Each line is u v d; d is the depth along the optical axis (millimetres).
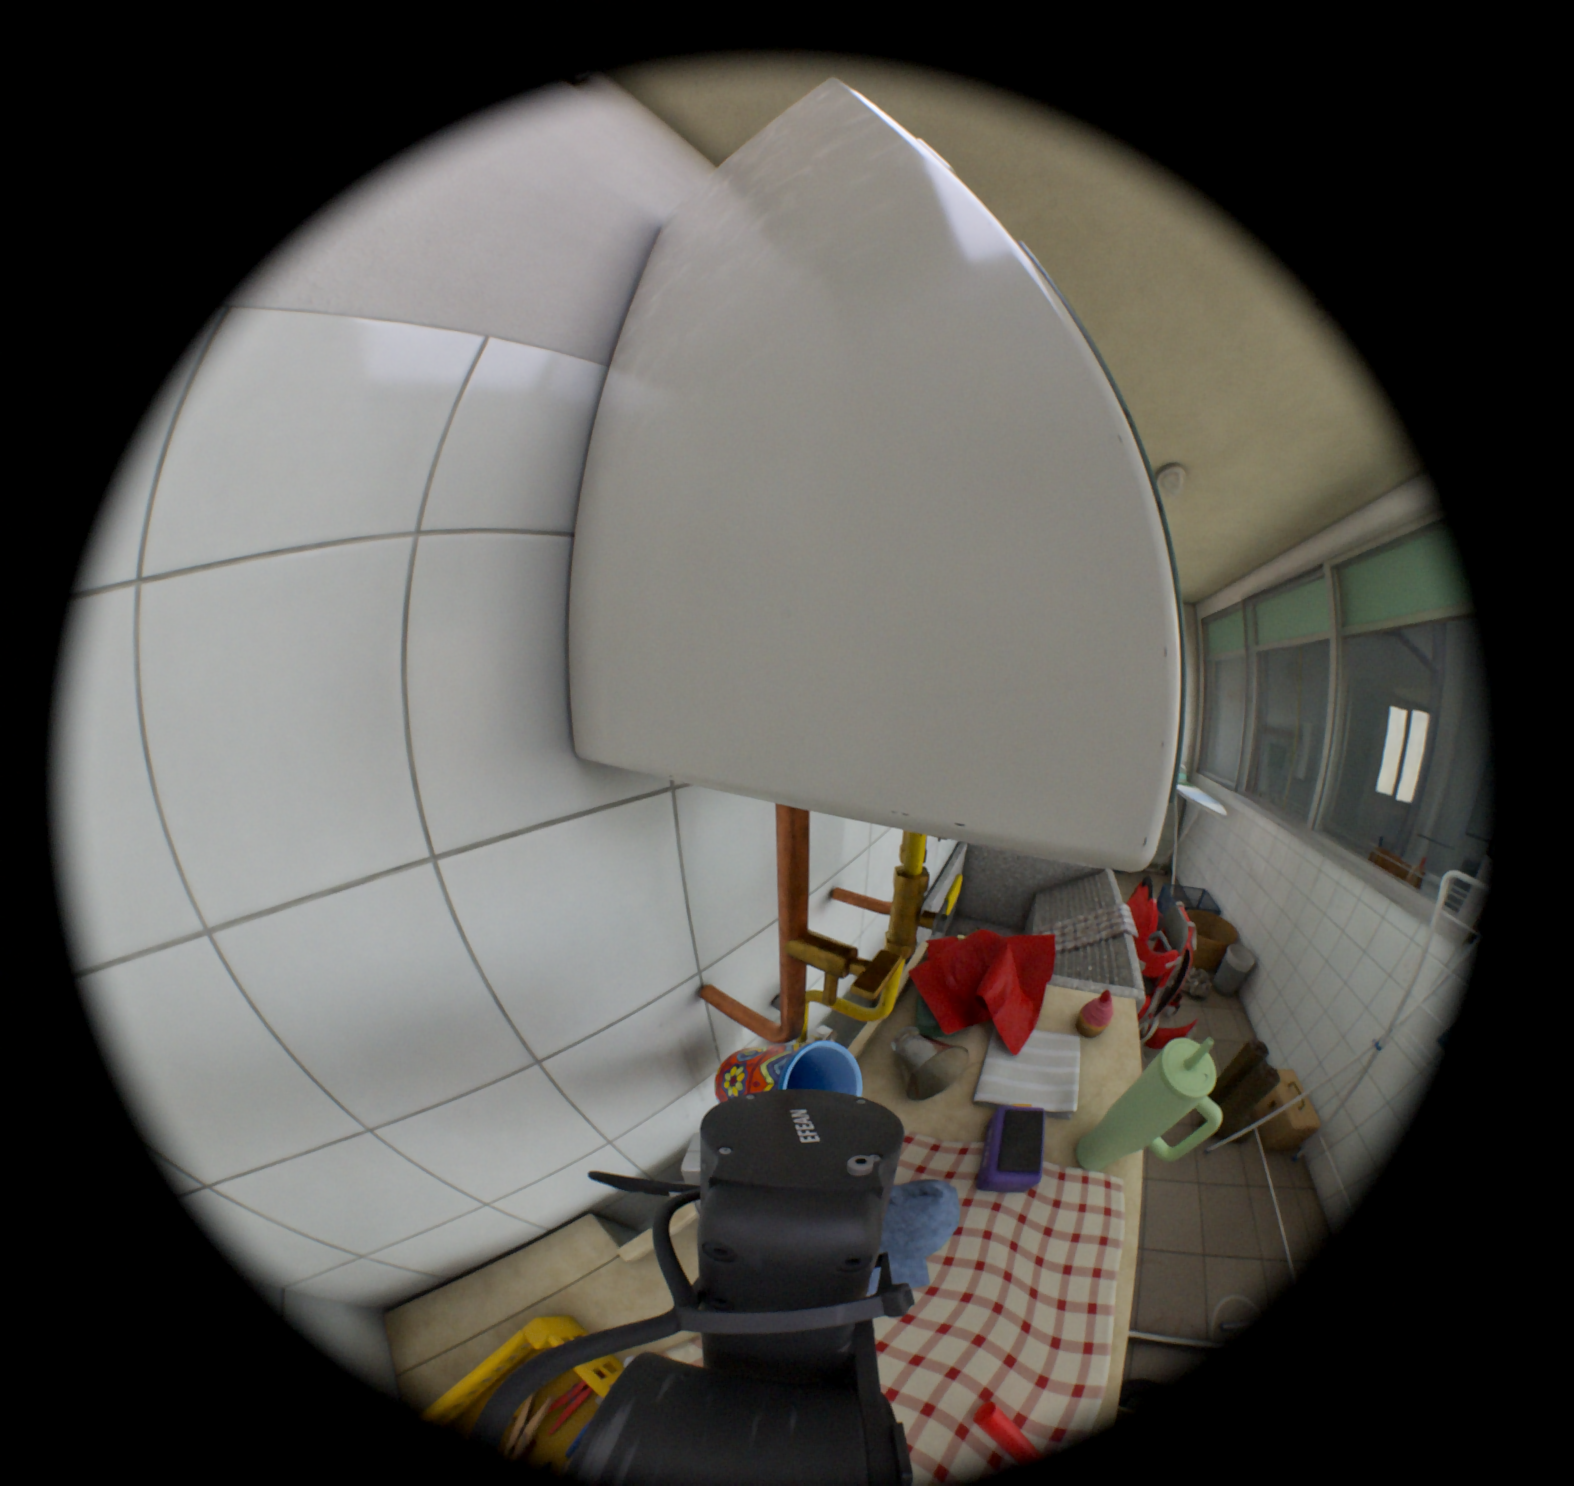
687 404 75
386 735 89
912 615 57
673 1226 141
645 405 87
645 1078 220
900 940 243
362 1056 55
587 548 126
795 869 166
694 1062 265
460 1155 79
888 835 541
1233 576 623
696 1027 264
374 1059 61
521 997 147
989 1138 209
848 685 68
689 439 78
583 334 81
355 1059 51
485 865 135
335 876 67
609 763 140
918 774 63
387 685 86
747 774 90
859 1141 59
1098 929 598
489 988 131
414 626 91
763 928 320
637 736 119
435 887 112
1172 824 1831
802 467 61
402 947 93
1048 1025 363
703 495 80
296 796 51
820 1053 238
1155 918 704
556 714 159
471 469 83
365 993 69
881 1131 63
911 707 61
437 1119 78
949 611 53
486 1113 108
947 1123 264
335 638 58
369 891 82
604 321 83
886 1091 337
